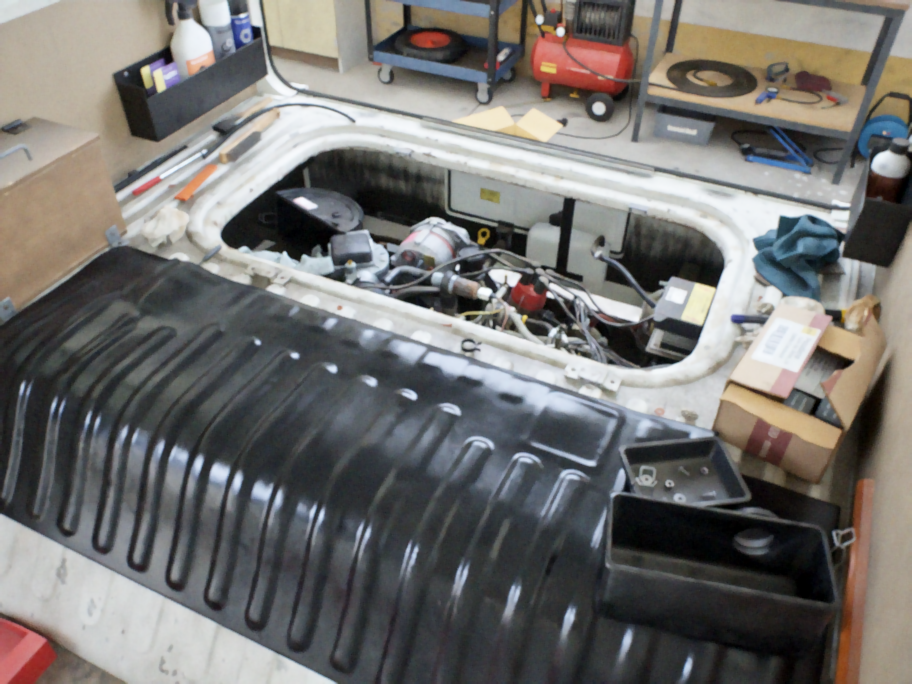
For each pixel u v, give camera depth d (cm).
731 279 150.6
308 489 108.6
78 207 143.6
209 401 119.3
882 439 102.8
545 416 117.2
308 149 190.8
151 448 116.3
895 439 96.3
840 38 349.0
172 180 172.8
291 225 193.6
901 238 132.3
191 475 113.6
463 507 104.7
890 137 342.1
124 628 122.0
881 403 109.9
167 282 139.8
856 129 322.5
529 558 98.9
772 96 343.1
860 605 87.0
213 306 137.4
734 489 104.6
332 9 404.7
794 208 167.2
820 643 90.5
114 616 122.7
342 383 123.3
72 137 141.3
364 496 106.8
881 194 143.4
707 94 344.5
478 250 171.6
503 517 102.8
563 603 96.3
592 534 101.8
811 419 104.0
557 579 97.5
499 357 129.5
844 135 326.0
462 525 102.9
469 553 100.5
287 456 111.7
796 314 118.9
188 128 188.9
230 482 111.6
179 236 154.3
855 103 341.5
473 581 99.3
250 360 127.1
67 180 139.6
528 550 99.9
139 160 177.4
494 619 98.9
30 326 131.7
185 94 173.5
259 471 111.2
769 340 114.4
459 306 178.5
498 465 110.7
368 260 164.7
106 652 123.1
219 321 133.9
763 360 111.3
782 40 359.7
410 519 104.2
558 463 111.1
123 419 118.4
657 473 108.8
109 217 151.2
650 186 172.3
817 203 166.1
